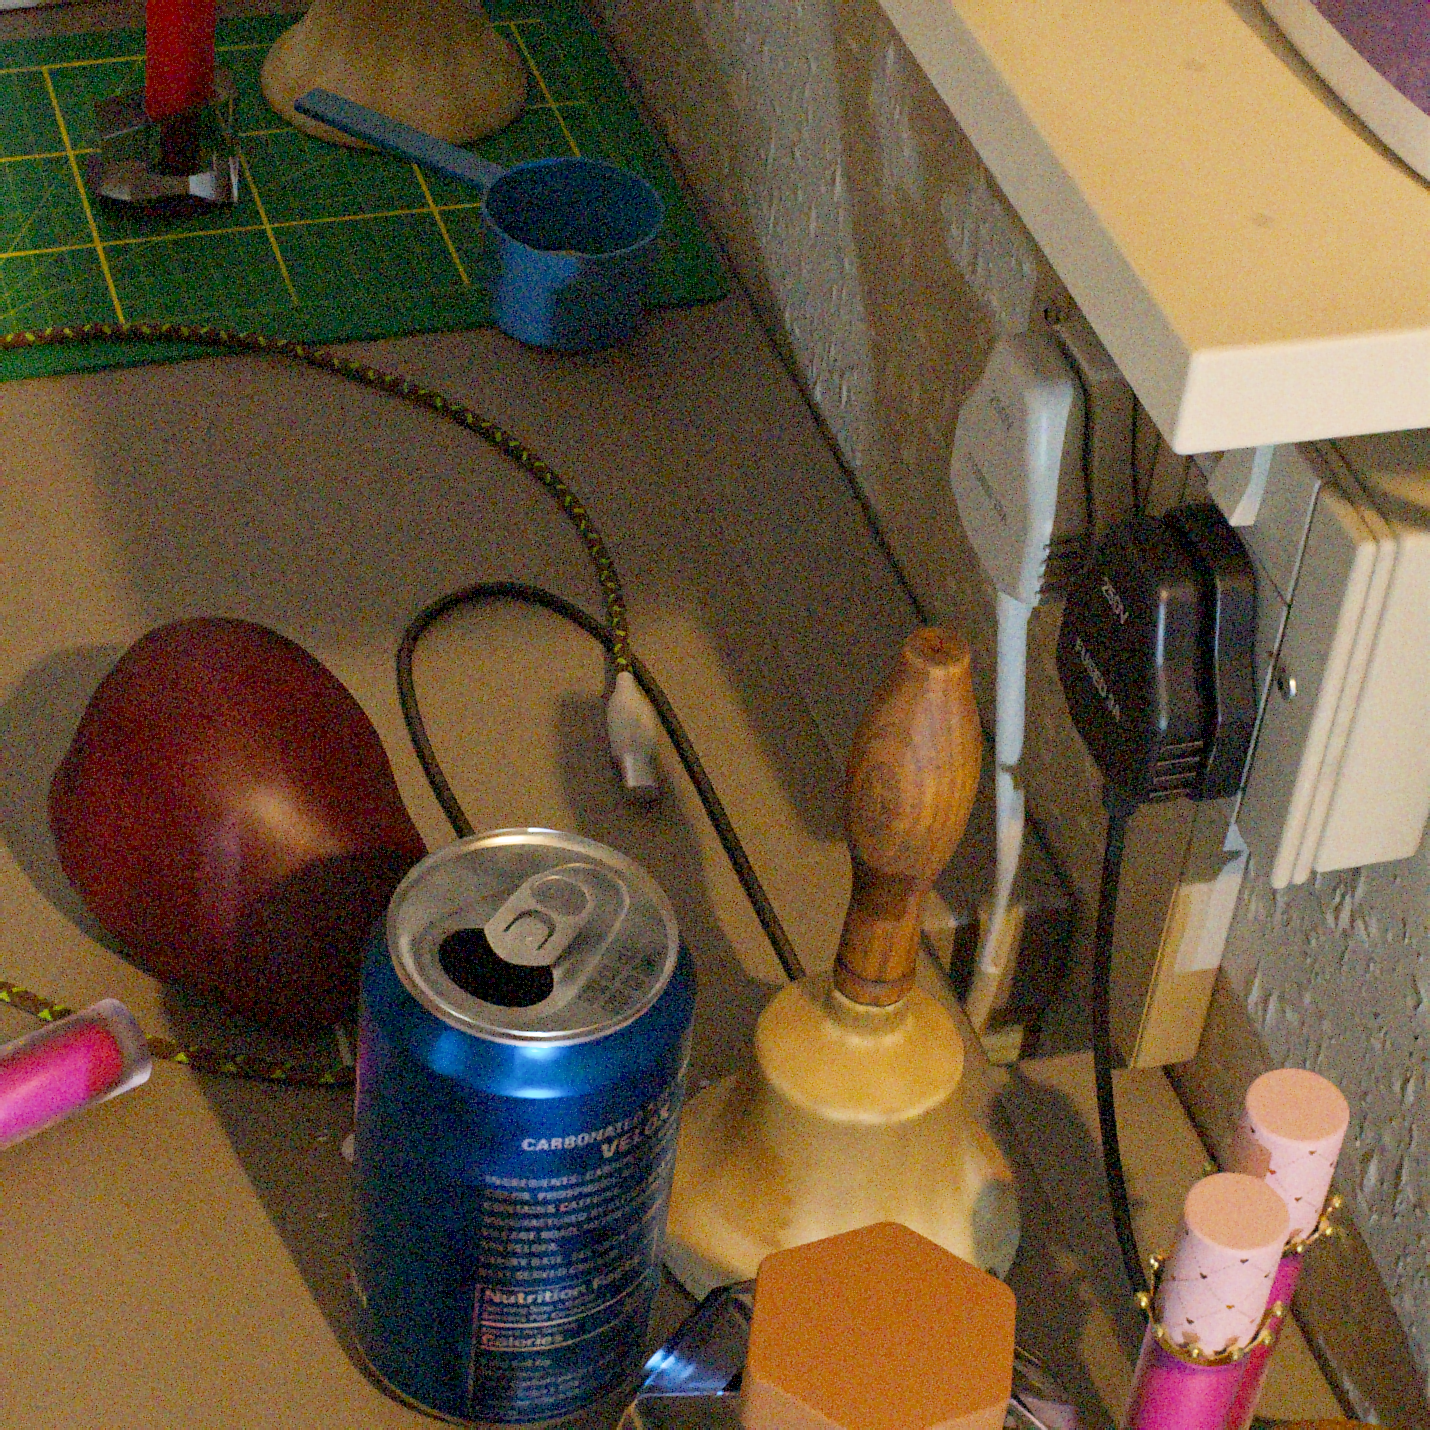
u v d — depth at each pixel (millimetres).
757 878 887
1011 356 749
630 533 986
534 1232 708
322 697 819
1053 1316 797
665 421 1025
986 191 899
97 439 995
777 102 1038
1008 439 754
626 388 1034
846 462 1023
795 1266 653
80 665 925
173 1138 811
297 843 799
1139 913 824
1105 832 881
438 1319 729
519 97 1131
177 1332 770
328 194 1090
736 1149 785
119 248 1060
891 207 963
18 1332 765
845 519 1000
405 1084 693
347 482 991
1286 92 491
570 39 1169
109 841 807
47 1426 747
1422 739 702
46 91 1120
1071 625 735
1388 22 470
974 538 780
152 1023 836
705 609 965
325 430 1007
